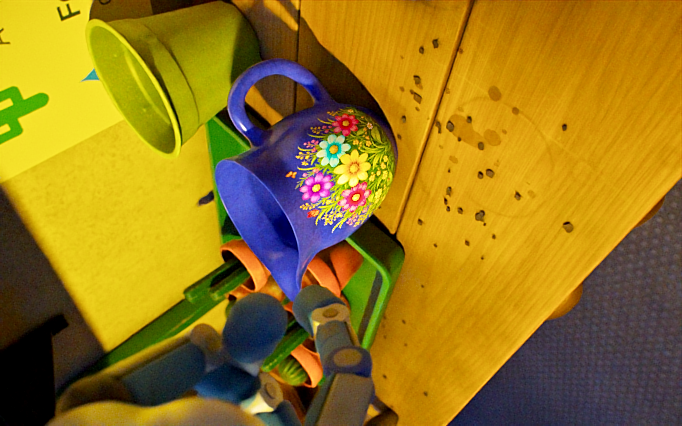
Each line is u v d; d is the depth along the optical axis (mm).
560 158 352
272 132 410
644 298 1542
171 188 729
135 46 434
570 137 338
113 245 720
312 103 506
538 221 395
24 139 519
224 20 487
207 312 964
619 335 1688
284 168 390
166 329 912
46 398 687
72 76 513
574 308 1755
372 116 436
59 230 634
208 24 477
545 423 2254
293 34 468
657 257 1437
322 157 395
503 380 2289
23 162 535
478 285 488
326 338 229
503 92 354
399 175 476
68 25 478
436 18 357
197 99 471
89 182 619
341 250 572
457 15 345
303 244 395
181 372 188
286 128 407
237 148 645
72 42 491
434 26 362
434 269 521
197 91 468
